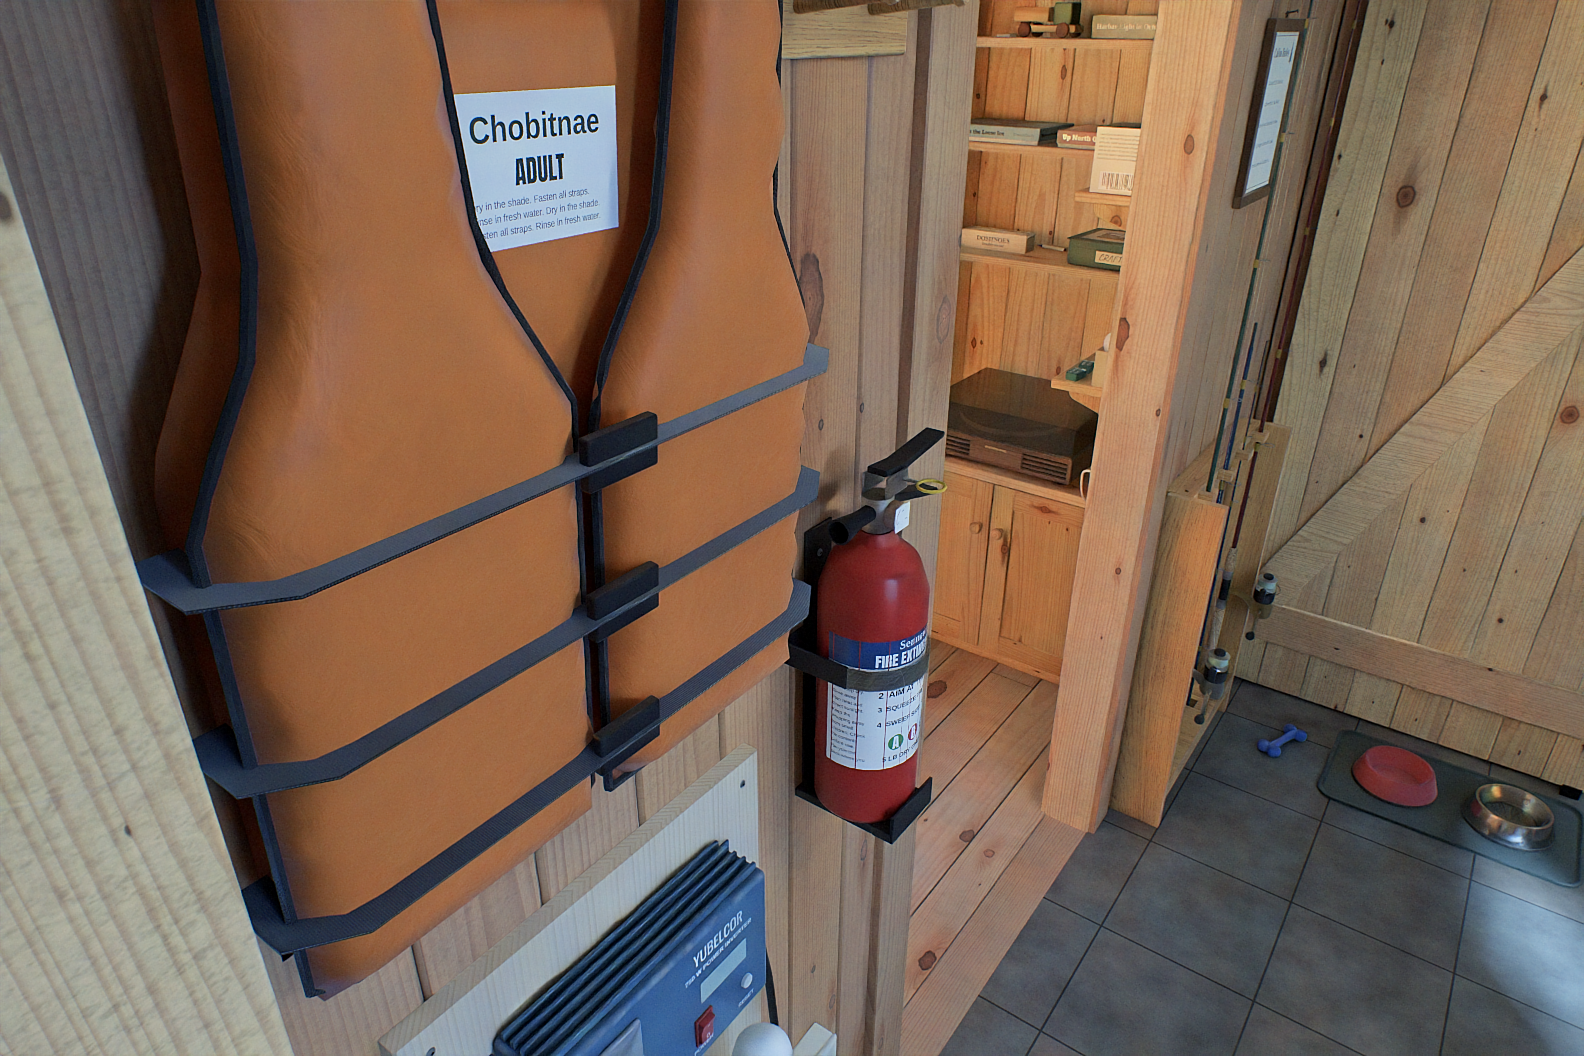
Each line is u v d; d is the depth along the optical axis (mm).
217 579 425
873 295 959
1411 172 2226
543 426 524
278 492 418
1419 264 2278
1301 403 2531
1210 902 2167
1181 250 1767
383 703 497
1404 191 2246
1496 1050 1857
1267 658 2823
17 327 284
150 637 337
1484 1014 1925
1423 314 2308
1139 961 2030
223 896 385
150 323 460
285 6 361
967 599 2877
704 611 702
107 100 424
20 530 298
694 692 706
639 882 869
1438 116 2162
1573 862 2271
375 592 470
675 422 605
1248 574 2586
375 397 436
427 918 574
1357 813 2415
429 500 480
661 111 546
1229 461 2247
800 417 723
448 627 514
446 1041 724
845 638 943
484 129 489
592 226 565
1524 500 2323
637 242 600
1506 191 2139
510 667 549
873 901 1369
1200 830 2361
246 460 412
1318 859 2281
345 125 387
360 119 391
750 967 940
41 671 313
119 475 466
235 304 429
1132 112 2557
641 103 566
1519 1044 1868
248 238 390
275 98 372
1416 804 2421
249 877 579
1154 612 2172
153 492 480
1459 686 2535
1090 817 2337
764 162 598
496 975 749
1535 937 2088
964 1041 1868
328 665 462
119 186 436
